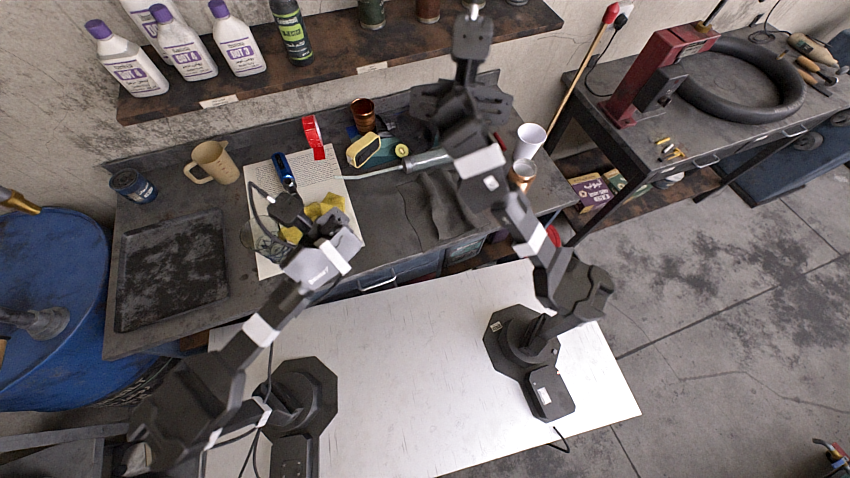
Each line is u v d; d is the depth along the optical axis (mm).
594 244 1887
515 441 755
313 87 981
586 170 1905
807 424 1461
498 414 781
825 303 1733
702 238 1915
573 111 1461
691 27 958
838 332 1660
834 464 1210
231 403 396
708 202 2040
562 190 971
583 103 1266
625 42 1302
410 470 726
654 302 1724
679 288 1764
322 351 845
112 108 830
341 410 781
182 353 960
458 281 942
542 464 1378
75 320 804
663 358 1589
